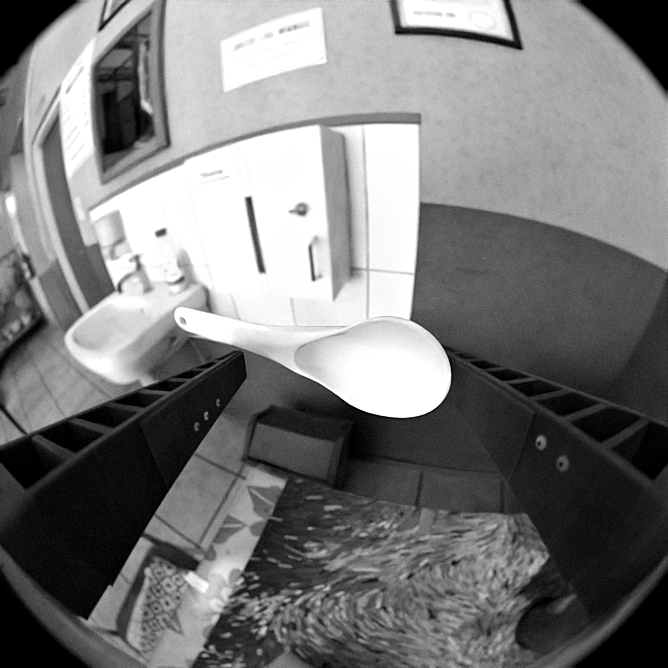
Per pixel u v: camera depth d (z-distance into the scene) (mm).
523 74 191
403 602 177
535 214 346
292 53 292
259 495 313
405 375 103
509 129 276
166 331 599
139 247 735
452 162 357
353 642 138
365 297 580
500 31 144
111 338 754
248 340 104
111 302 741
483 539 221
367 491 948
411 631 141
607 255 304
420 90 292
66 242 1115
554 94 185
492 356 558
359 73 301
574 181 269
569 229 326
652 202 170
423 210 430
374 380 109
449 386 88
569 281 380
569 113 193
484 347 552
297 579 214
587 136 199
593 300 370
